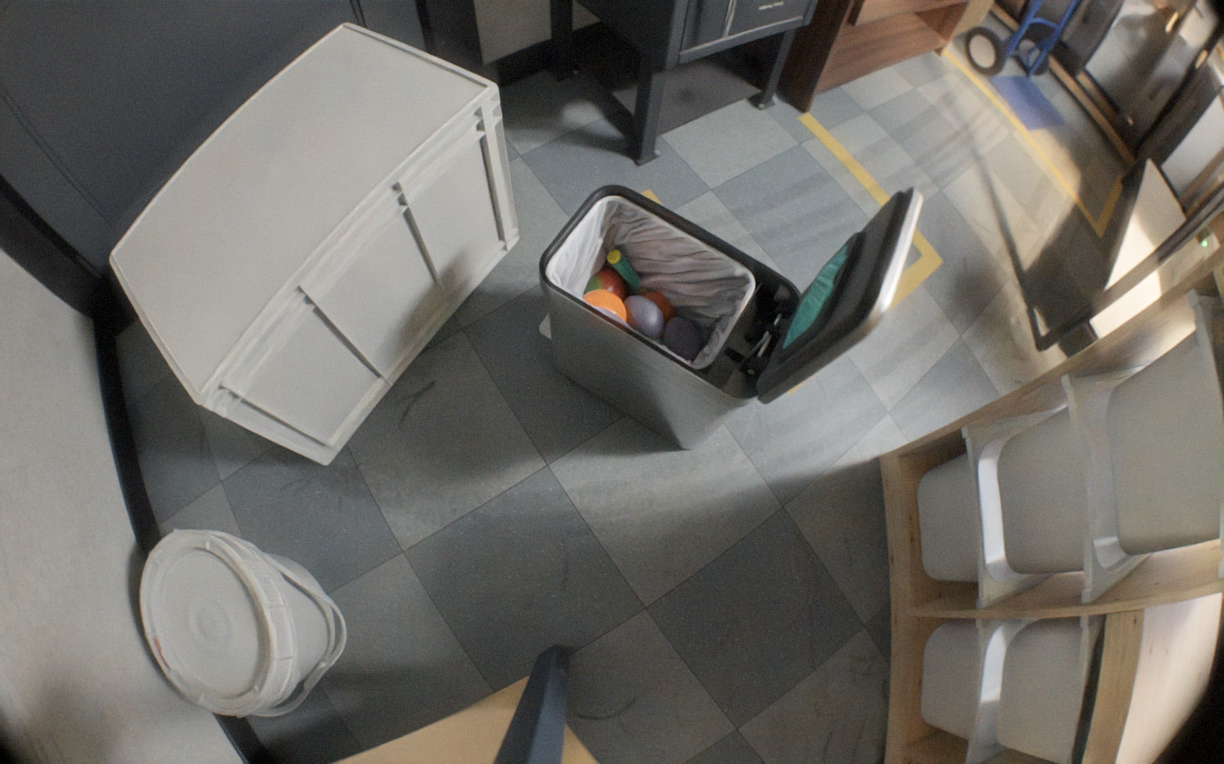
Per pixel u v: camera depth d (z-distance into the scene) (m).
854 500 0.945
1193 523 0.226
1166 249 0.570
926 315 1.094
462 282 1.046
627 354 0.757
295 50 0.881
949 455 0.901
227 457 0.948
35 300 0.703
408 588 0.878
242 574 0.631
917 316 1.092
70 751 0.250
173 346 0.586
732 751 0.766
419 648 0.837
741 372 0.723
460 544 0.912
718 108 1.222
